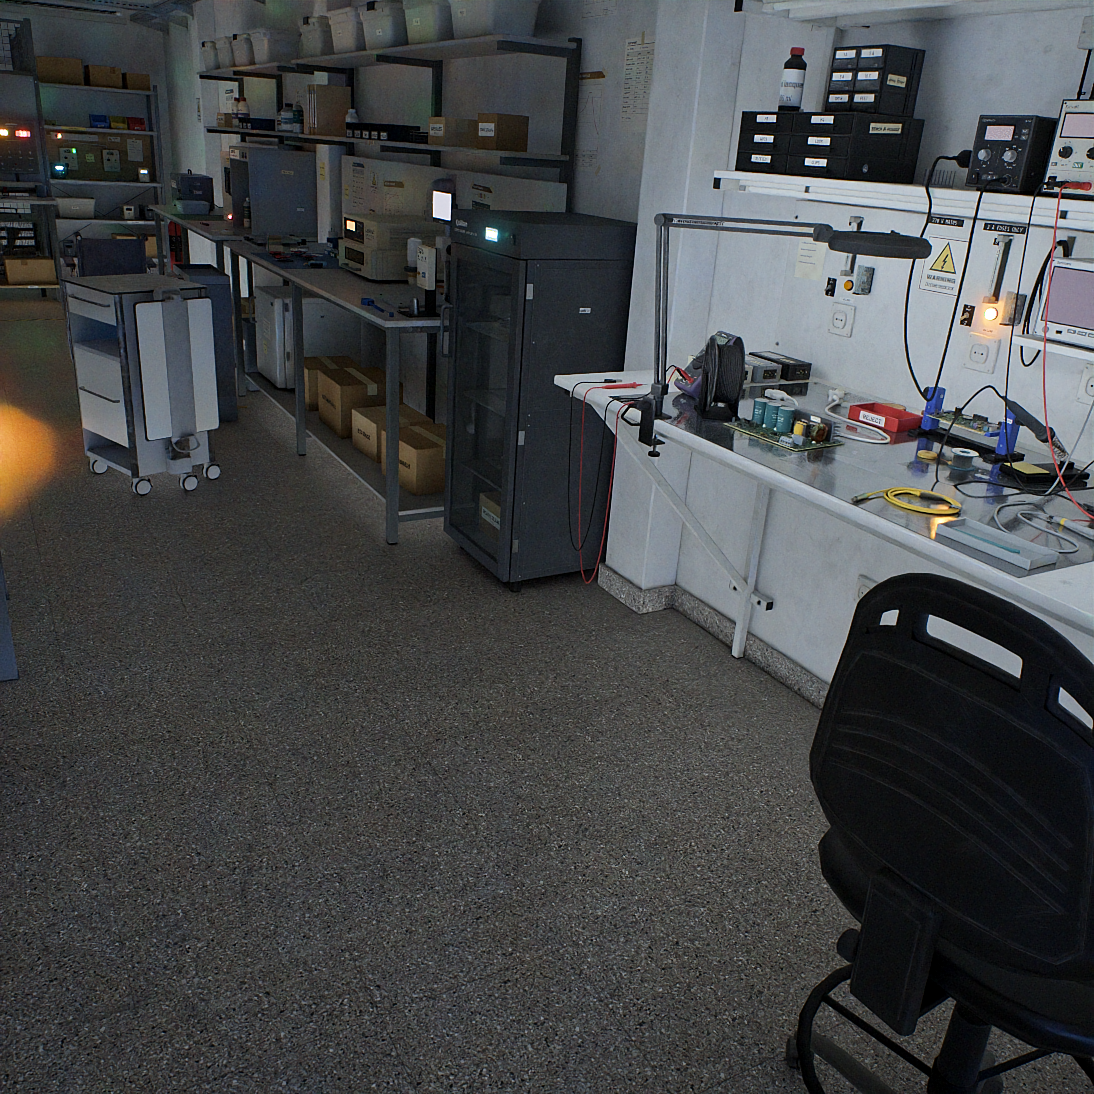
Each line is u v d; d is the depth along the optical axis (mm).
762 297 2994
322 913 2086
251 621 3292
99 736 2627
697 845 2370
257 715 2770
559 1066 1776
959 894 1115
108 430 4301
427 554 3916
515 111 4143
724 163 3039
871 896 1196
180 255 10726
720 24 2861
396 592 3573
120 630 3176
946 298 2352
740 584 3144
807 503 1878
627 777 2609
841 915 2180
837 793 1261
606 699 2972
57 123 10158
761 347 3027
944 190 1980
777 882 2267
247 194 6402
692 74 2912
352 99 5693
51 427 5165
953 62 2325
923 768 1109
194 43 8455
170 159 10779
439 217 3981
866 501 1753
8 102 7978
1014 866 1052
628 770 2639
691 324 3199
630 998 1929
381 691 2932
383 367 5918
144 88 10054
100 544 3801
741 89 2954
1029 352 2184
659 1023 1878
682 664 3207
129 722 2697
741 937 2099
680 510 2905
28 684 2842
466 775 2571
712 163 3018
